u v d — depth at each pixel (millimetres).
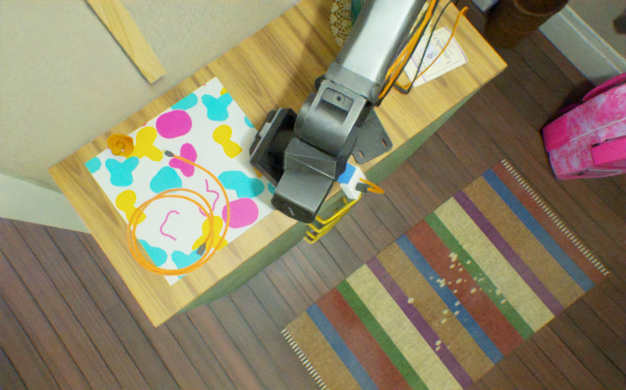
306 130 456
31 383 1577
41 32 533
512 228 1689
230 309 1627
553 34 1806
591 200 1718
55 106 656
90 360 1590
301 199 494
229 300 1633
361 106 438
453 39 822
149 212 762
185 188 766
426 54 816
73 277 1642
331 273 1655
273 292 1640
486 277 1654
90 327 1611
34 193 786
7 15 492
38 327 1610
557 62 1821
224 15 730
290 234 970
